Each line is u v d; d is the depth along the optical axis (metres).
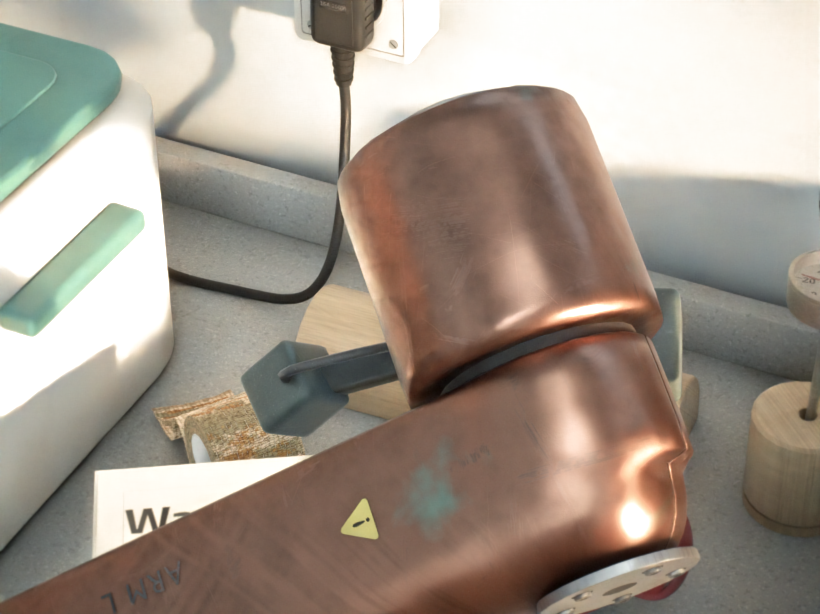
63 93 1.108
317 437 1.188
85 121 1.097
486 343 0.539
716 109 1.185
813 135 1.165
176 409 1.206
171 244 1.346
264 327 1.273
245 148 1.370
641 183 1.237
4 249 1.030
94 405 1.152
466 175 0.552
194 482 0.994
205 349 1.256
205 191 1.365
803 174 1.182
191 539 0.577
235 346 1.258
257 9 1.302
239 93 1.346
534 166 0.553
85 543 1.119
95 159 1.094
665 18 1.169
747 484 1.128
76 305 1.106
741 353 1.233
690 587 1.087
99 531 0.967
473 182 0.551
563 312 0.538
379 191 0.562
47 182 1.066
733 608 1.074
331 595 0.554
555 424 0.533
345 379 0.678
